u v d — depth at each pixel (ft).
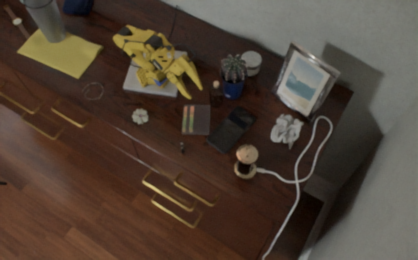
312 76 3.313
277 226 3.208
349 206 3.970
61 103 4.165
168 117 3.671
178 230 5.947
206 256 5.754
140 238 5.897
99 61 4.012
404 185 2.357
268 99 3.757
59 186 6.326
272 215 3.196
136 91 3.823
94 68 3.969
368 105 3.952
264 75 3.899
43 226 6.008
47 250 5.830
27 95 4.769
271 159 3.443
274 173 3.352
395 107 3.766
